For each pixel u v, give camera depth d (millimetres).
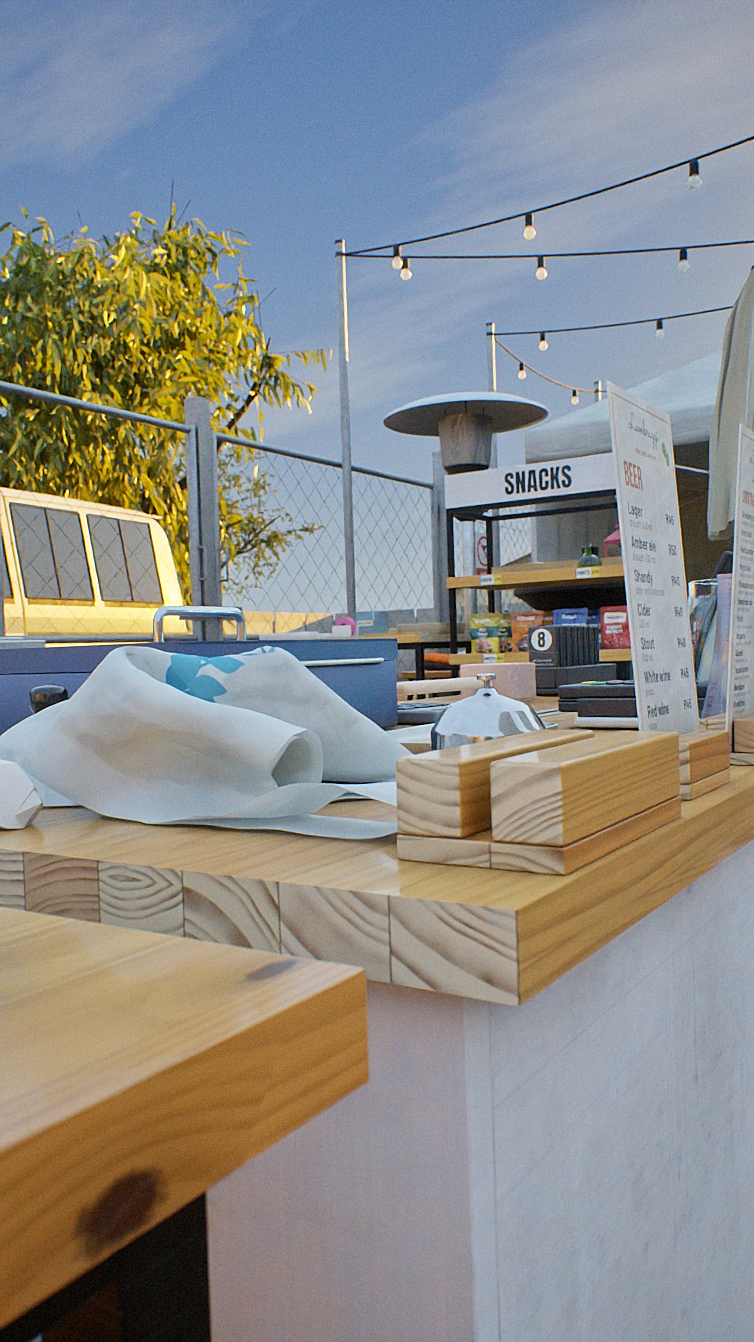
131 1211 199
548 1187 410
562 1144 422
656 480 588
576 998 437
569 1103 429
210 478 4249
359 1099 381
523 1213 391
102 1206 193
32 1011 243
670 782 469
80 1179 188
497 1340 371
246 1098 227
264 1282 410
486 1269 365
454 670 3825
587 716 993
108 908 422
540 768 369
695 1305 573
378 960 350
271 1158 405
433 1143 364
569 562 3899
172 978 264
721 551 7254
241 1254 416
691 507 7357
